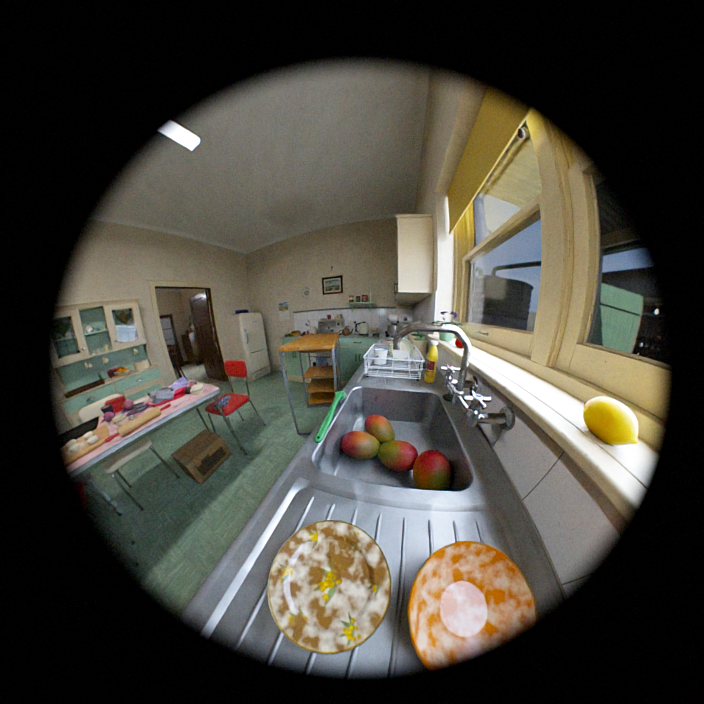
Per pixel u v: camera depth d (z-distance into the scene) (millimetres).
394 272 2333
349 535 160
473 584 86
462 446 335
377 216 2027
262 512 193
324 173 1121
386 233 2124
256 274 2894
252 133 488
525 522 135
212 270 2129
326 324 2841
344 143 759
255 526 168
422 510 210
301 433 1533
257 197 1292
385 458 440
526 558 89
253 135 509
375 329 2600
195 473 777
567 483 103
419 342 1162
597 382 144
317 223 2187
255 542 145
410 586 105
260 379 3013
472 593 76
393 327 1886
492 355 509
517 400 215
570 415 139
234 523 626
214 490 798
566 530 74
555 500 110
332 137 687
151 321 1311
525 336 368
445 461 347
